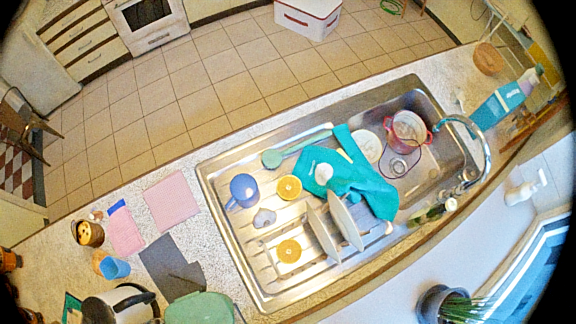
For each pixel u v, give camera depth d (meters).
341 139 0.830
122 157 1.797
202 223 0.756
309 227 0.756
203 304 0.529
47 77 1.606
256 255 0.725
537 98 1.507
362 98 0.906
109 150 1.818
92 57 1.805
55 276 0.659
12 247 0.675
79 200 1.668
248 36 2.204
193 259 0.716
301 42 2.174
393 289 0.527
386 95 0.913
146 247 0.723
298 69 2.062
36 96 1.660
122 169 1.762
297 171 0.810
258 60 2.097
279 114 0.883
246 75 2.040
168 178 0.789
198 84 2.016
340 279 0.694
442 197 0.730
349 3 2.413
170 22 1.971
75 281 0.662
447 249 0.554
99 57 1.855
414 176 0.982
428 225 0.745
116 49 1.901
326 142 0.851
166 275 0.694
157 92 1.999
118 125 1.896
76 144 1.840
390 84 0.931
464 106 0.910
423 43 2.234
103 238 0.719
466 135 0.862
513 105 0.629
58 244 0.706
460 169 0.811
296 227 0.743
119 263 0.634
